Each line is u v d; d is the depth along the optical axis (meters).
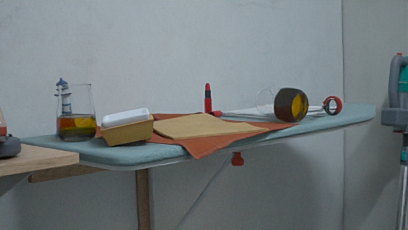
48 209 1.409
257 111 1.652
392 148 2.166
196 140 1.190
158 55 1.635
